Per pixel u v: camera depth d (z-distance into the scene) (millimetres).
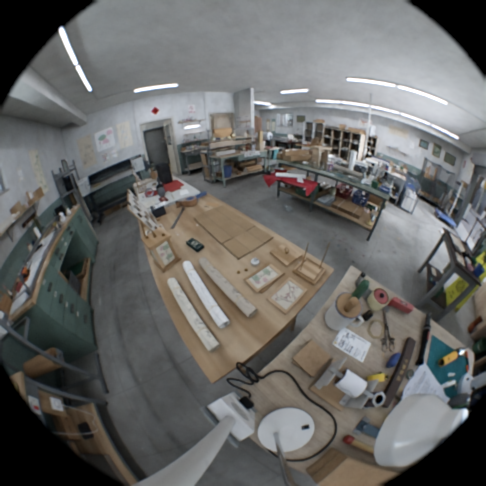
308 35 842
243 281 661
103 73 776
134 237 2182
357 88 2359
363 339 370
